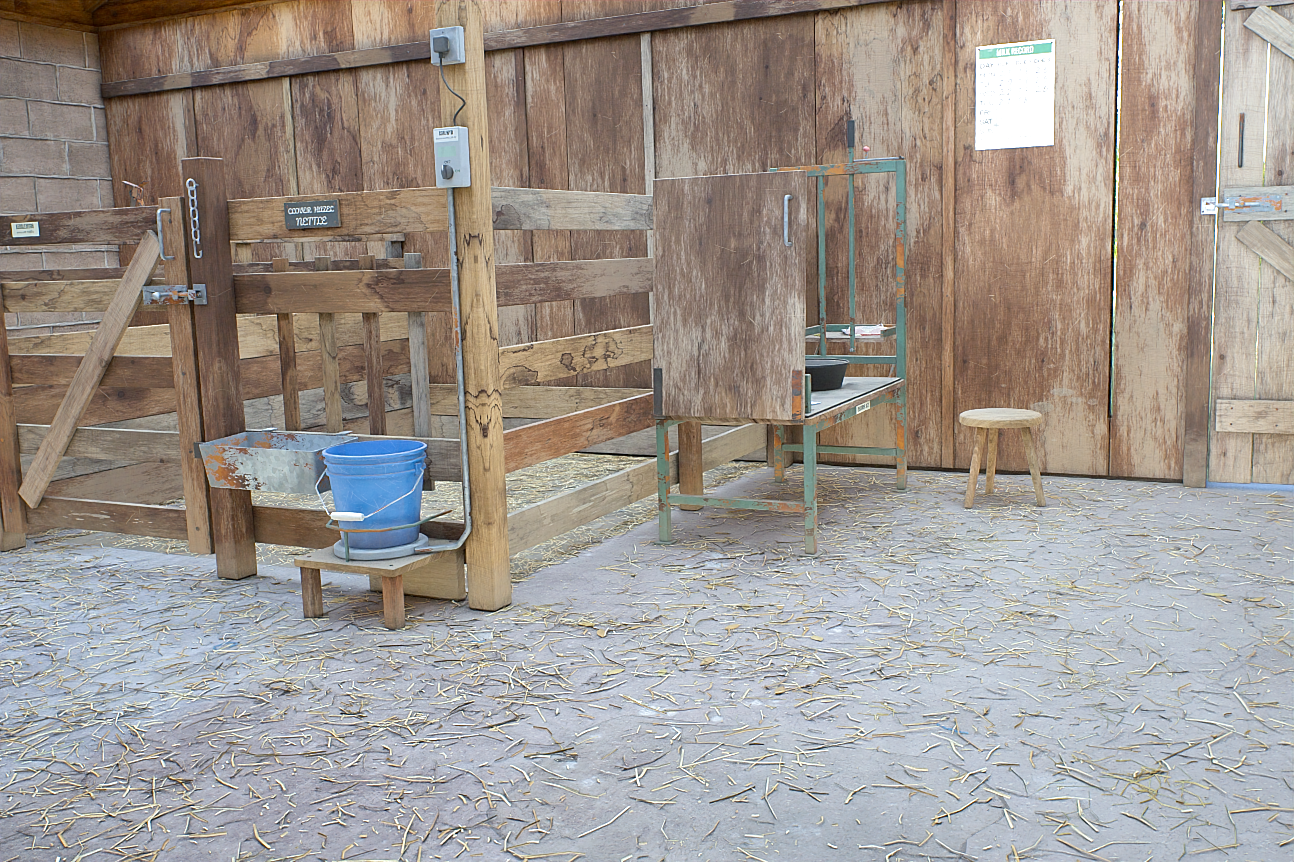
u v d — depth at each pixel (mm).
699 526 4299
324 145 6366
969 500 4432
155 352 4840
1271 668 2722
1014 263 4902
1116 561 3656
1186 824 2018
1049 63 4730
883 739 2404
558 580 3651
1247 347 4543
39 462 4097
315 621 3317
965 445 5097
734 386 3813
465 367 3265
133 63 6885
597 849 1999
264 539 3810
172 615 3401
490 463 3293
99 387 4612
